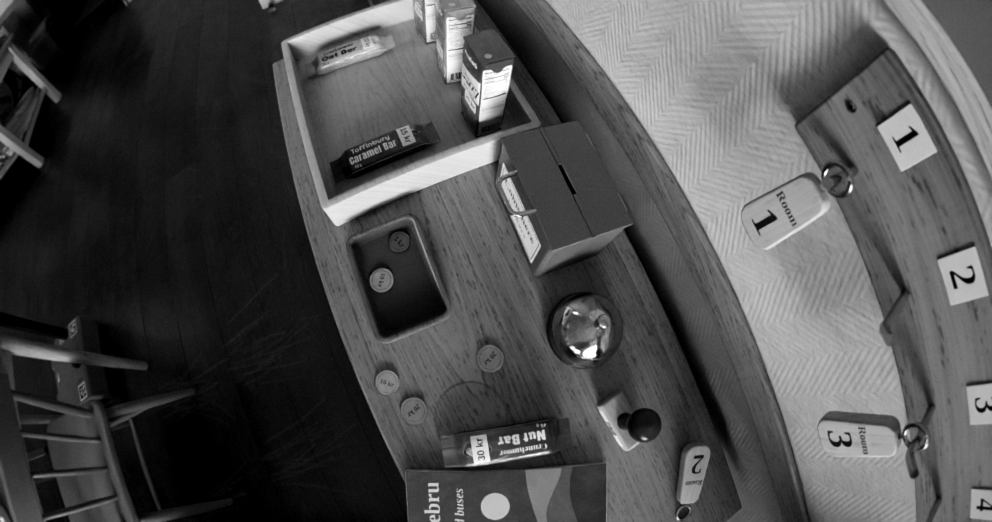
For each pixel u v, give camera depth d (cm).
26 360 78.8
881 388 19.0
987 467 9.1
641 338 40.1
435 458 34.9
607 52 33.1
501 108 37.3
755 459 37.0
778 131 20.7
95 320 90.2
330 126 39.0
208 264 108.1
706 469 38.4
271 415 103.4
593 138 43.6
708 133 27.1
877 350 18.8
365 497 103.5
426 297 37.1
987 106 5.7
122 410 64.9
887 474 19.0
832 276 21.2
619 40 30.5
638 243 45.0
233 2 131.2
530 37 44.3
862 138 14.1
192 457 95.0
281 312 109.9
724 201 29.1
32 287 85.6
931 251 12.2
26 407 74.3
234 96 120.9
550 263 35.6
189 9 127.2
